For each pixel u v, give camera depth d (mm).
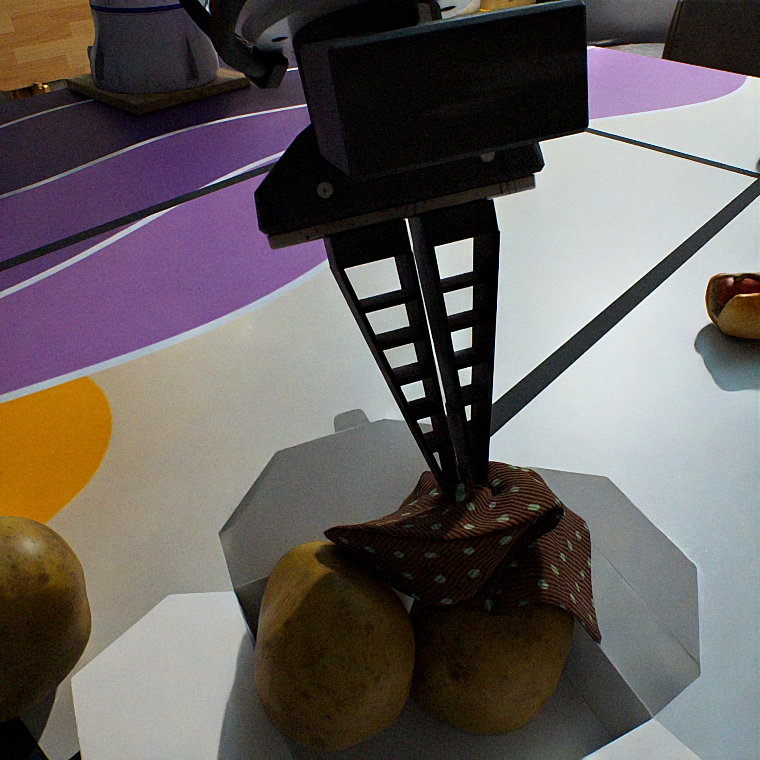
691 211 730
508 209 727
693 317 564
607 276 616
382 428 355
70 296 580
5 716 274
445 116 164
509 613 268
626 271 624
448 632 272
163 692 254
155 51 977
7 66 2034
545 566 275
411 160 166
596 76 1167
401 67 156
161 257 636
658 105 1038
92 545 374
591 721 301
